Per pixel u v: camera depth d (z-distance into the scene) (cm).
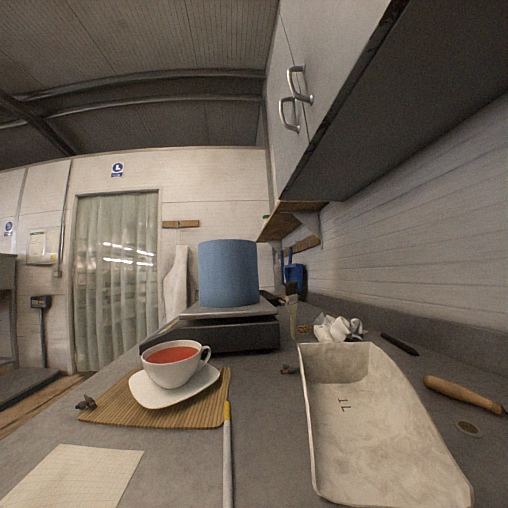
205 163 187.0
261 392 26.8
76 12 100.4
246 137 283.2
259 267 181.2
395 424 16.5
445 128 26.9
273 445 17.1
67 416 19.5
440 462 10.6
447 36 13.6
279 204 78.5
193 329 39.6
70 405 21.8
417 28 13.2
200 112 233.8
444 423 15.6
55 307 160.1
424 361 30.0
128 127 242.1
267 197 189.0
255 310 41.7
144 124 241.6
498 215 21.8
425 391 21.9
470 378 21.8
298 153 41.7
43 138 224.5
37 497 10.5
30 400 108.9
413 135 30.4
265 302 52.2
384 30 13.8
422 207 36.6
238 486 12.7
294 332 48.4
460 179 27.4
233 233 182.3
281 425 19.9
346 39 18.3
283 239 157.8
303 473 13.5
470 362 25.3
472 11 12.5
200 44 141.9
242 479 13.3
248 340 40.3
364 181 51.1
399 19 12.7
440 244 33.1
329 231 80.0
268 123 188.4
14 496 10.7
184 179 183.4
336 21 19.0
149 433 18.6
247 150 192.5
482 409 15.9
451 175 29.0
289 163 49.0
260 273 180.8
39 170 170.7
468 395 17.3
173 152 185.3
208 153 188.4
